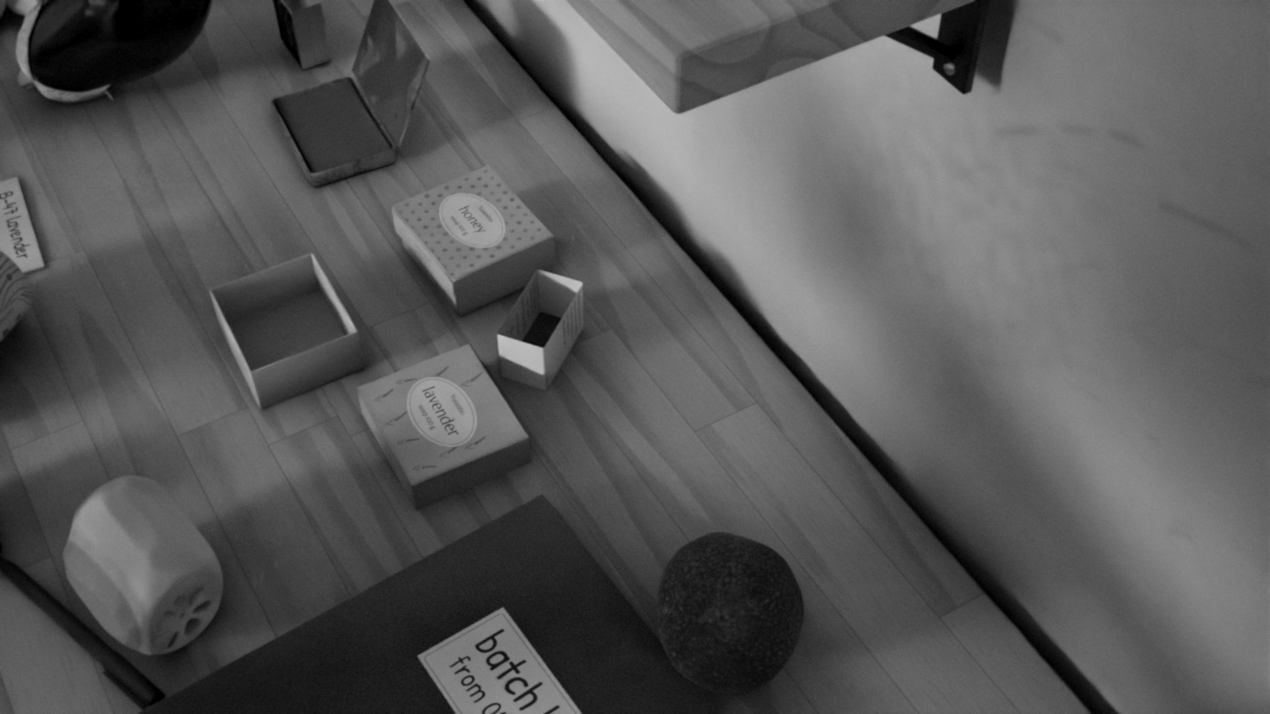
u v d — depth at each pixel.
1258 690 0.656
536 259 0.946
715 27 0.399
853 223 0.808
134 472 0.864
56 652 0.785
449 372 0.883
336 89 1.081
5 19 1.160
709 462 0.864
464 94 1.093
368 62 1.067
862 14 0.417
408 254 0.982
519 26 1.125
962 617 0.793
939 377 0.790
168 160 1.047
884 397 0.849
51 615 0.792
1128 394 0.658
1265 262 0.558
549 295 0.932
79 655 0.784
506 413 0.861
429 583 0.790
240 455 0.871
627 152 1.036
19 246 0.988
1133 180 0.604
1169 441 0.645
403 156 1.047
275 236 0.994
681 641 0.719
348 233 0.996
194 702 0.745
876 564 0.816
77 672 0.777
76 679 0.774
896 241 0.777
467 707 0.741
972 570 0.835
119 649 0.786
